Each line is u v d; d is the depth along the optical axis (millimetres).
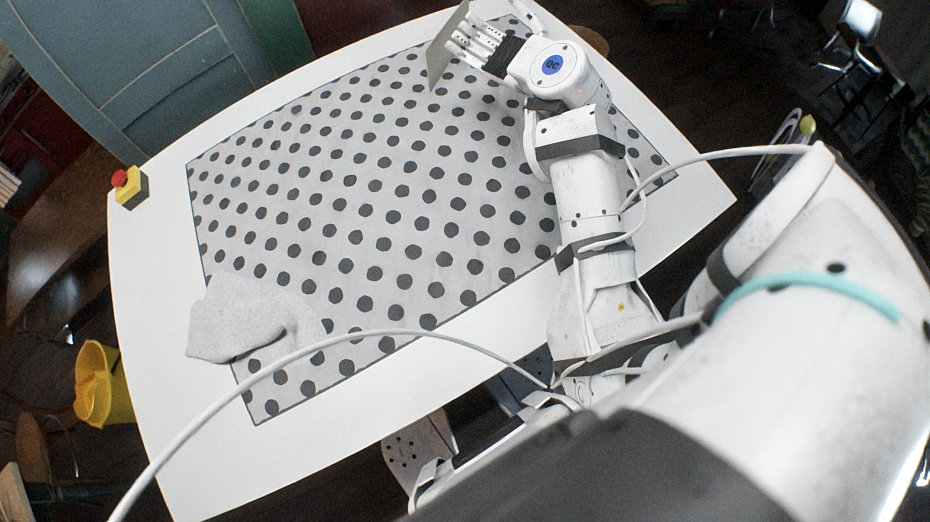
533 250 574
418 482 393
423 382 505
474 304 544
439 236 583
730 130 1618
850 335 59
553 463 88
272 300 546
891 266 62
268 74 875
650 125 670
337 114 681
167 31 589
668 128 669
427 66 630
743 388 69
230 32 701
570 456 85
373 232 587
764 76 1819
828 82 1892
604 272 371
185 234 593
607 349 291
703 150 1561
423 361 516
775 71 1855
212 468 447
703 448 60
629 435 76
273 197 615
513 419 484
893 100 1982
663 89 1705
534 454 103
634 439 74
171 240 589
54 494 493
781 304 82
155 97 694
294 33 794
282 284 556
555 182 407
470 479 118
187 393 489
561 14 1930
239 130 679
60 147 1235
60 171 1328
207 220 602
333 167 634
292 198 613
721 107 1678
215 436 466
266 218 600
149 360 505
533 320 535
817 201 121
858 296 63
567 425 98
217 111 869
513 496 82
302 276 561
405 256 572
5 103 767
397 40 764
